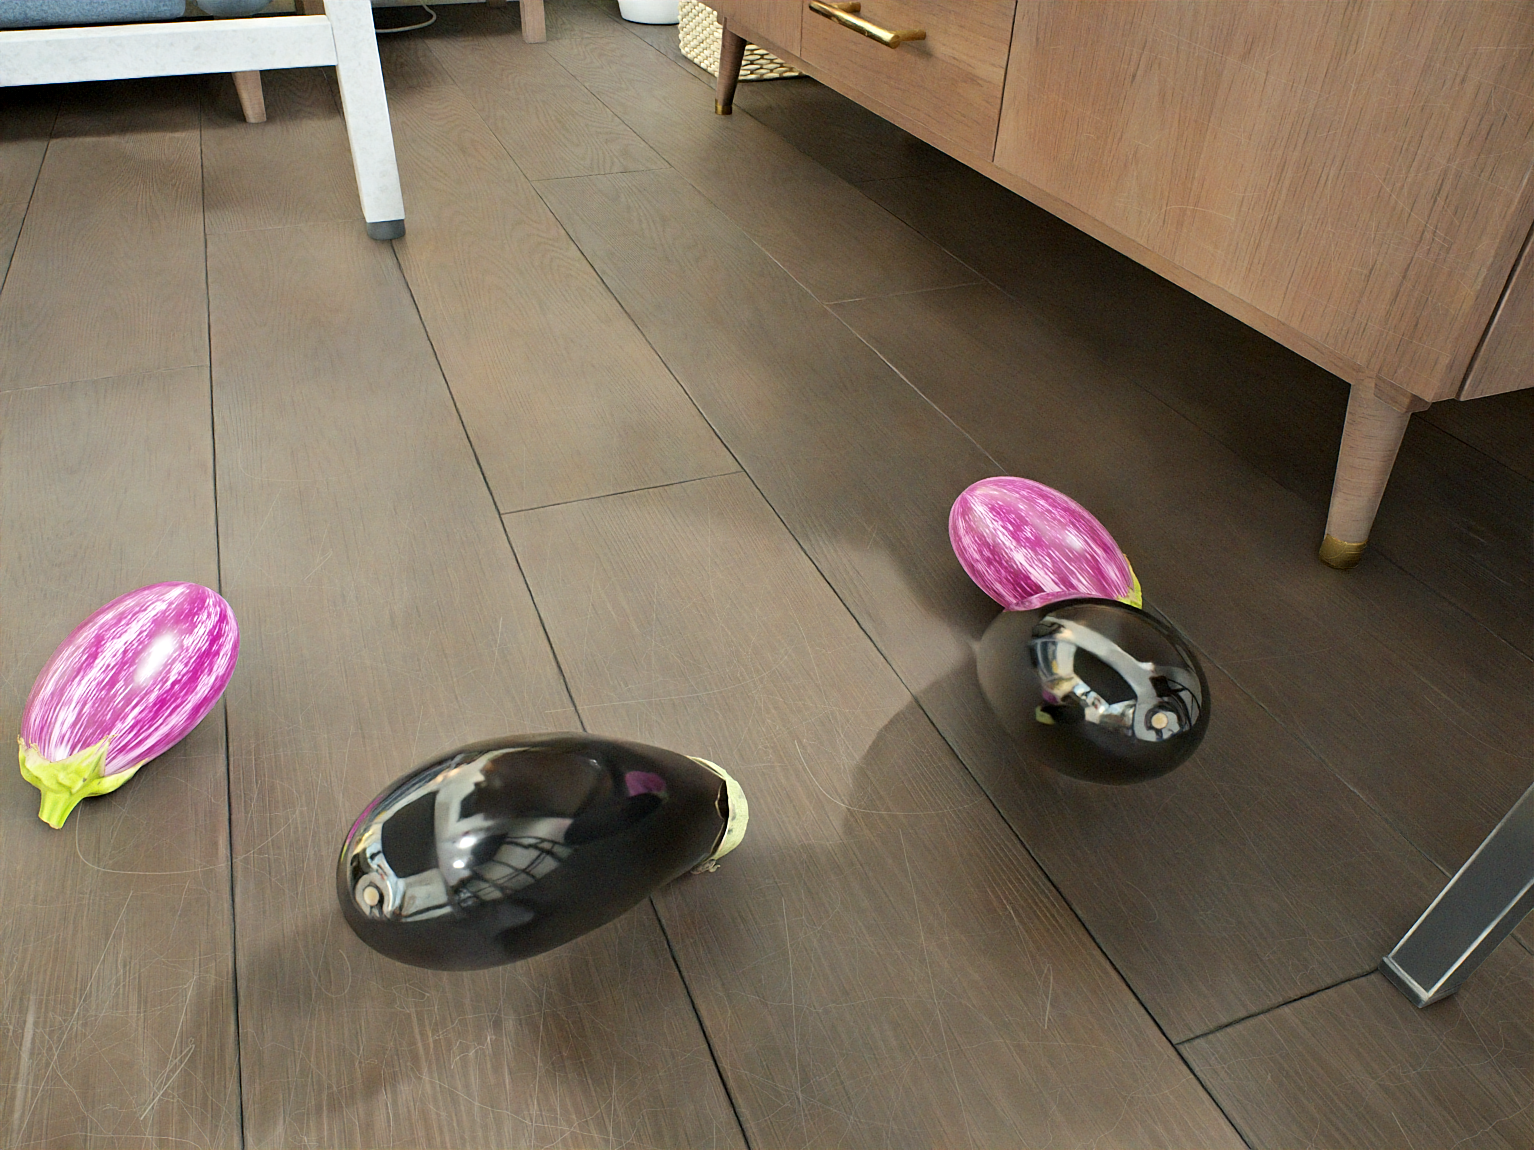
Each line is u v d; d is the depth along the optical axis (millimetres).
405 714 644
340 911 537
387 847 388
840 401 953
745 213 1320
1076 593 543
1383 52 604
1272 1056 484
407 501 820
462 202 1336
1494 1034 494
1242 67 692
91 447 875
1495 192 563
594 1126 456
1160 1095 470
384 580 744
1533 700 667
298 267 1169
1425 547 793
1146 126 779
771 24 1307
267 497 822
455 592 735
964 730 640
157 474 845
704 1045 485
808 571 759
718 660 685
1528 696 670
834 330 1065
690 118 1639
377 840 390
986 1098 468
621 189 1382
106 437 887
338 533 787
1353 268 649
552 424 914
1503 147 555
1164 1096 469
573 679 670
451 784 408
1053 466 873
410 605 724
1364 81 618
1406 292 620
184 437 889
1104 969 517
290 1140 450
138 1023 489
